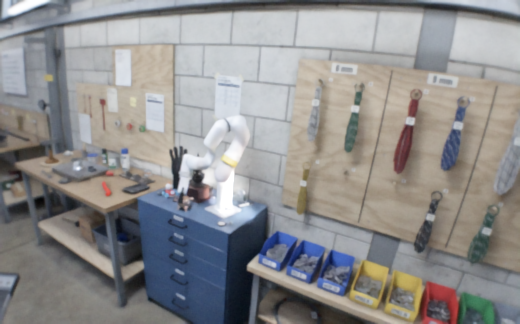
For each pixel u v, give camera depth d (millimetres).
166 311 2166
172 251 1882
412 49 1341
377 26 1388
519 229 1291
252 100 1843
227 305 1799
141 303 2210
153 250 1984
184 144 2231
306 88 1632
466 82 1249
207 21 1837
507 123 1208
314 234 1899
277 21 1621
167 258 1931
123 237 2368
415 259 1620
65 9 2530
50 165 2384
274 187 1946
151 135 2354
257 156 1942
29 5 1967
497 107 1212
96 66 2503
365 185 1624
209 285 1797
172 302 1998
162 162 2379
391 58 1399
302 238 1952
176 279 1949
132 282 2425
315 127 1605
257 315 1847
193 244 1760
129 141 2513
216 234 1640
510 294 1400
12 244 2665
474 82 1232
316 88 1532
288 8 1573
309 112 1663
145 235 1980
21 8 2038
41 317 1911
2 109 3819
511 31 1104
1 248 2571
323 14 1491
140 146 2459
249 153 1966
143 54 2156
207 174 2204
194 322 1996
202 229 1685
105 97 2519
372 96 1476
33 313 1928
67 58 2701
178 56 2026
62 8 2553
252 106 1855
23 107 3487
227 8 1743
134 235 2529
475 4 1094
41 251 2640
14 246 2640
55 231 2595
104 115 2594
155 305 2210
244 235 1767
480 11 1143
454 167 1377
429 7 1249
